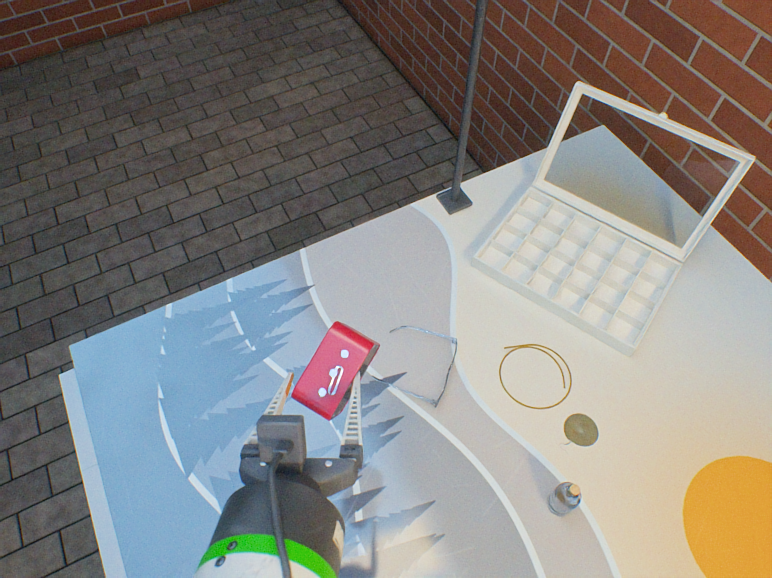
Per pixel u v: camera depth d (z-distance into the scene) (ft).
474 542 2.864
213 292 3.694
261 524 1.277
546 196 3.975
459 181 3.882
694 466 3.059
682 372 3.361
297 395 2.007
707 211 3.499
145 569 2.804
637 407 3.245
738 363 3.389
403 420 3.216
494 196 4.126
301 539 1.271
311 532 1.302
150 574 2.791
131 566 2.811
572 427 3.185
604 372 3.366
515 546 2.851
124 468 3.078
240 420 3.223
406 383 3.339
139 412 3.252
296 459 1.456
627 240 3.778
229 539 1.253
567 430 3.169
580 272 3.720
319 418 3.226
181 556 2.836
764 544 2.839
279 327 3.549
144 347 3.480
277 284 3.724
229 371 3.389
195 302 3.654
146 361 3.428
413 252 3.857
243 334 3.524
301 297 3.668
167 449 3.134
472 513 2.940
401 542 2.867
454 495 2.990
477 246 3.881
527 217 3.959
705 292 3.665
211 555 1.241
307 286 3.714
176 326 3.558
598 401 3.267
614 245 3.838
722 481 3.013
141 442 3.156
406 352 3.449
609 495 2.982
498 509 2.950
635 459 3.083
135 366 3.410
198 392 3.317
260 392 3.315
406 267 3.790
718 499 2.963
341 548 1.391
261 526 1.272
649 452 3.103
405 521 2.922
